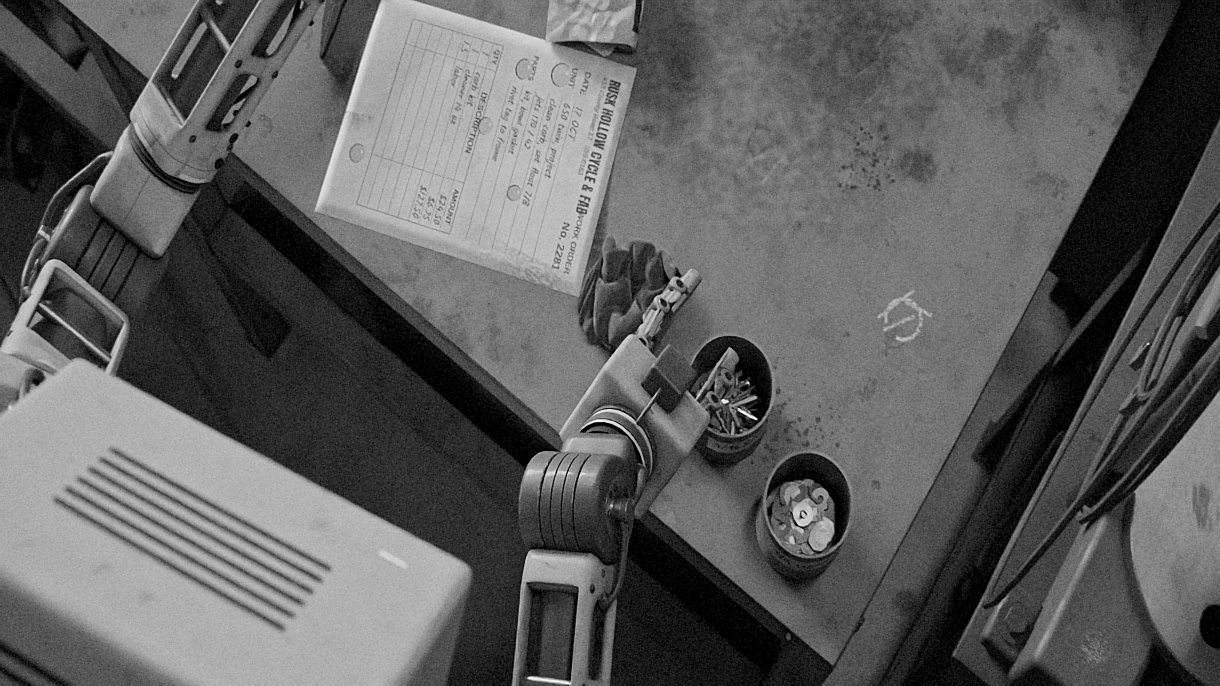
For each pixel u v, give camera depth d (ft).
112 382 2.032
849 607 4.604
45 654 1.666
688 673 7.450
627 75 5.112
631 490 3.835
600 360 4.833
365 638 1.781
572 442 3.931
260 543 1.860
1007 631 4.449
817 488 4.600
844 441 4.751
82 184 8.141
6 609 1.665
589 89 5.098
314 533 1.914
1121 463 4.036
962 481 7.706
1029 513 4.146
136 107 3.697
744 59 5.126
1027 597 4.484
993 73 5.107
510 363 4.832
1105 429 4.700
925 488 4.705
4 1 7.156
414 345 6.641
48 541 1.724
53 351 3.198
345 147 5.047
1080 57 5.123
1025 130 5.046
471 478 6.405
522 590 3.736
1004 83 5.096
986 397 7.830
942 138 5.039
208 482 1.925
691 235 4.949
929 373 4.810
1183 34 5.509
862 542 4.660
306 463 7.765
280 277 6.574
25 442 1.859
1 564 1.665
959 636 4.846
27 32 6.934
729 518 4.686
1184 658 4.087
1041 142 5.034
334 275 6.736
